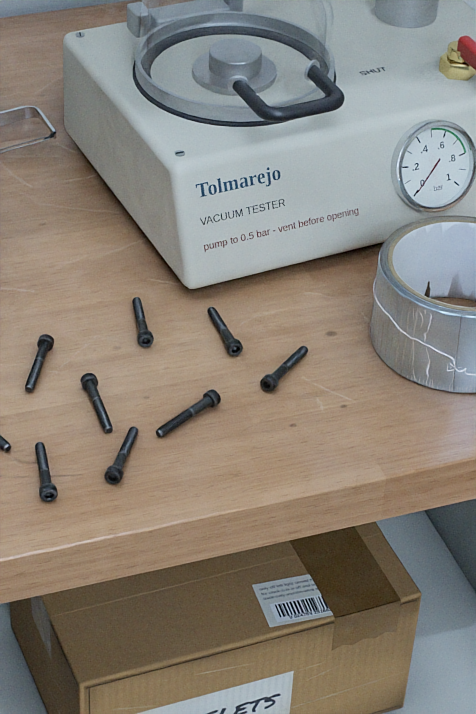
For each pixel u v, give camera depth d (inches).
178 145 38.17
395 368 37.11
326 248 39.62
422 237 38.02
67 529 33.22
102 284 39.15
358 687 49.15
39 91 45.42
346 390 36.68
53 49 47.12
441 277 38.93
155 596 47.15
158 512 33.68
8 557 32.60
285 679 47.67
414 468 34.92
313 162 38.88
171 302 38.75
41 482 33.91
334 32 42.36
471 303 39.17
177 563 34.18
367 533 49.31
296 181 38.83
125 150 39.85
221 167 38.00
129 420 35.68
